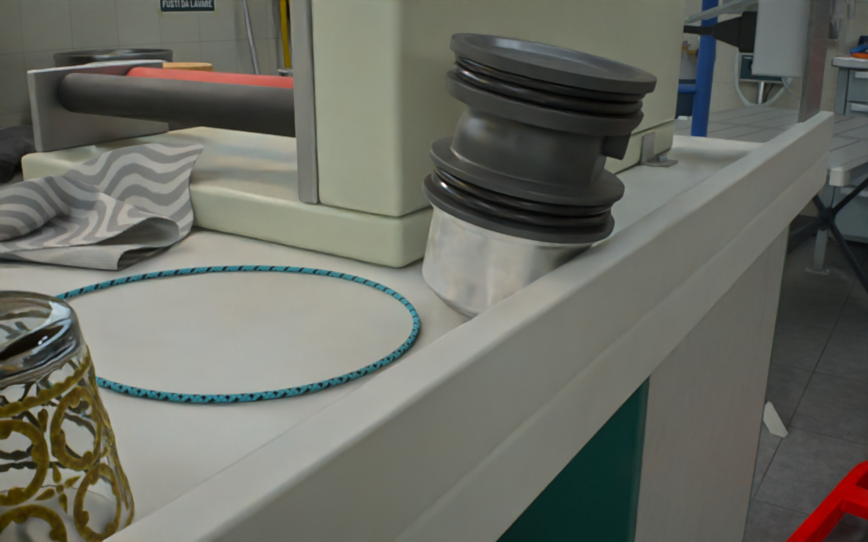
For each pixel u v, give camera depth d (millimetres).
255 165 601
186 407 303
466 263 358
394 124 436
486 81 329
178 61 3308
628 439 499
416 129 449
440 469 244
